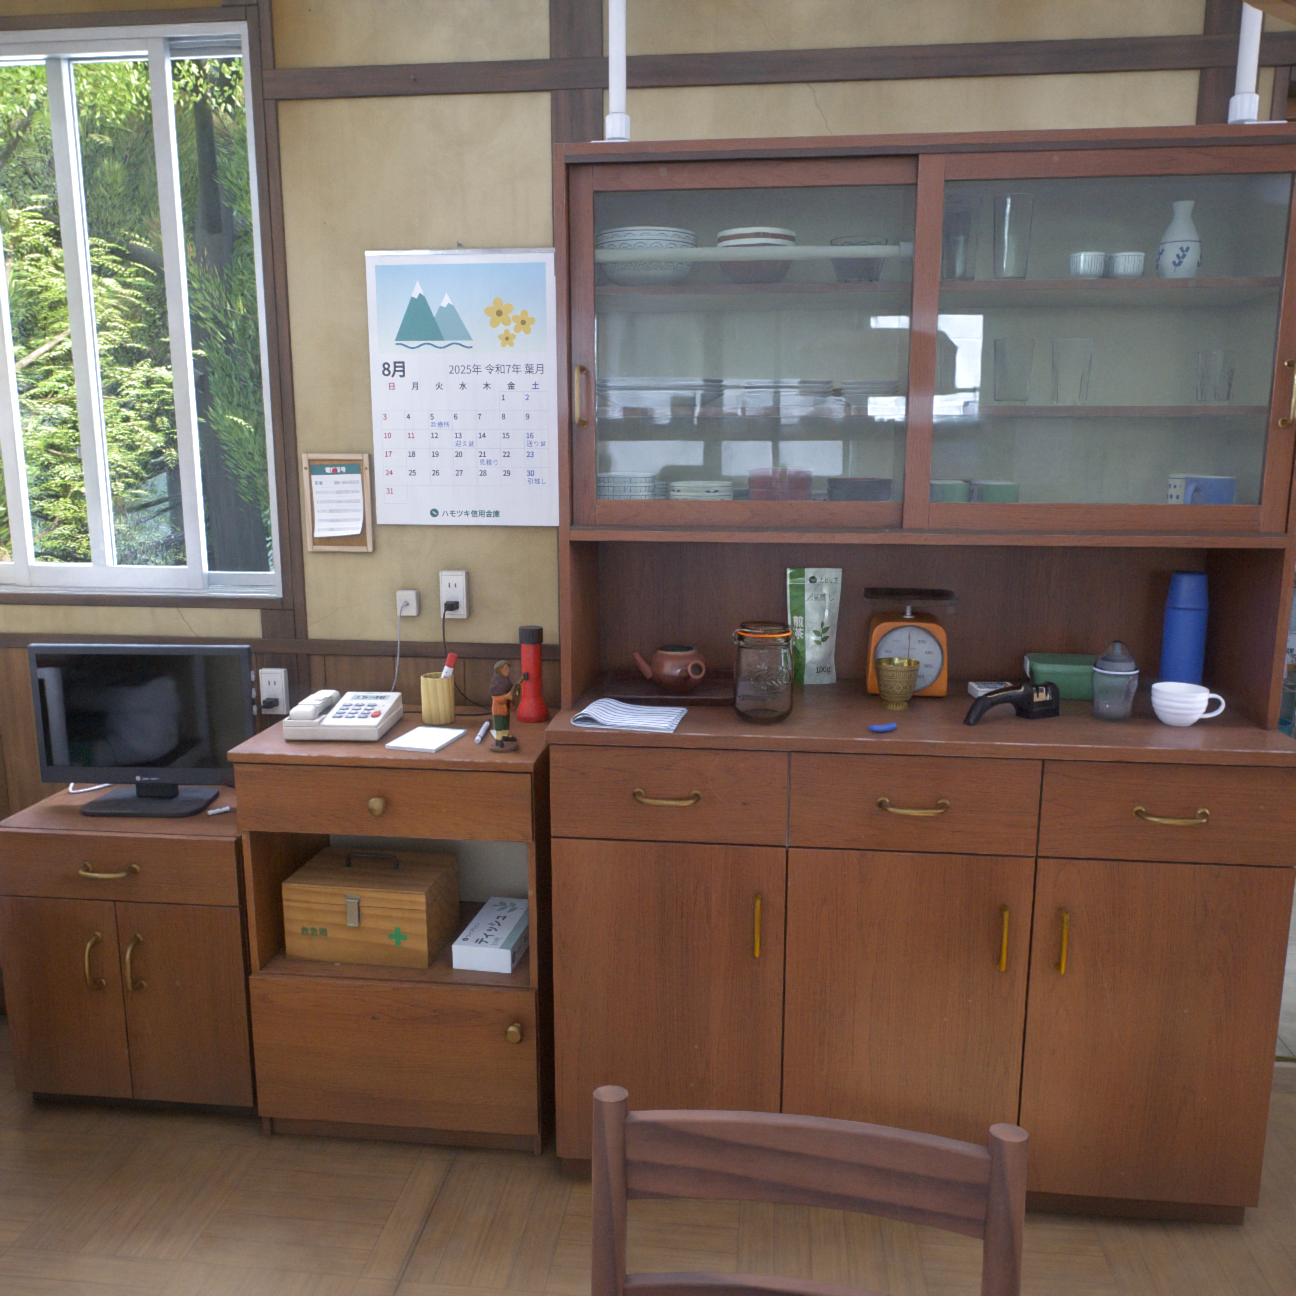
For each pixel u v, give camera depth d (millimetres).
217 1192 2119
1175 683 2022
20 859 2247
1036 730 1942
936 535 1949
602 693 2125
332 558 2455
